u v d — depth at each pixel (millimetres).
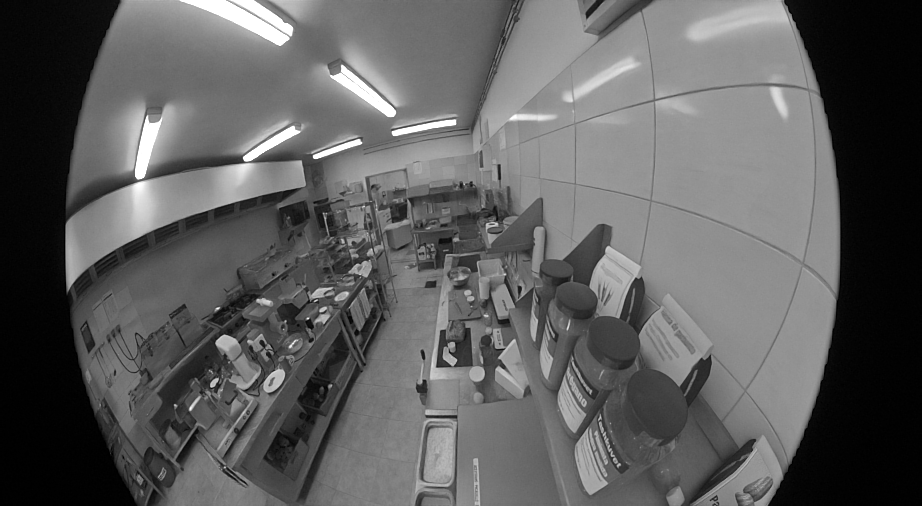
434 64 1296
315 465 942
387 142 3941
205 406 389
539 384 289
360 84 1226
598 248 435
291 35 506
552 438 201
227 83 545
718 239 122
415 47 1032
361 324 2001
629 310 262
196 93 401
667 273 227
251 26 322
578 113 457
